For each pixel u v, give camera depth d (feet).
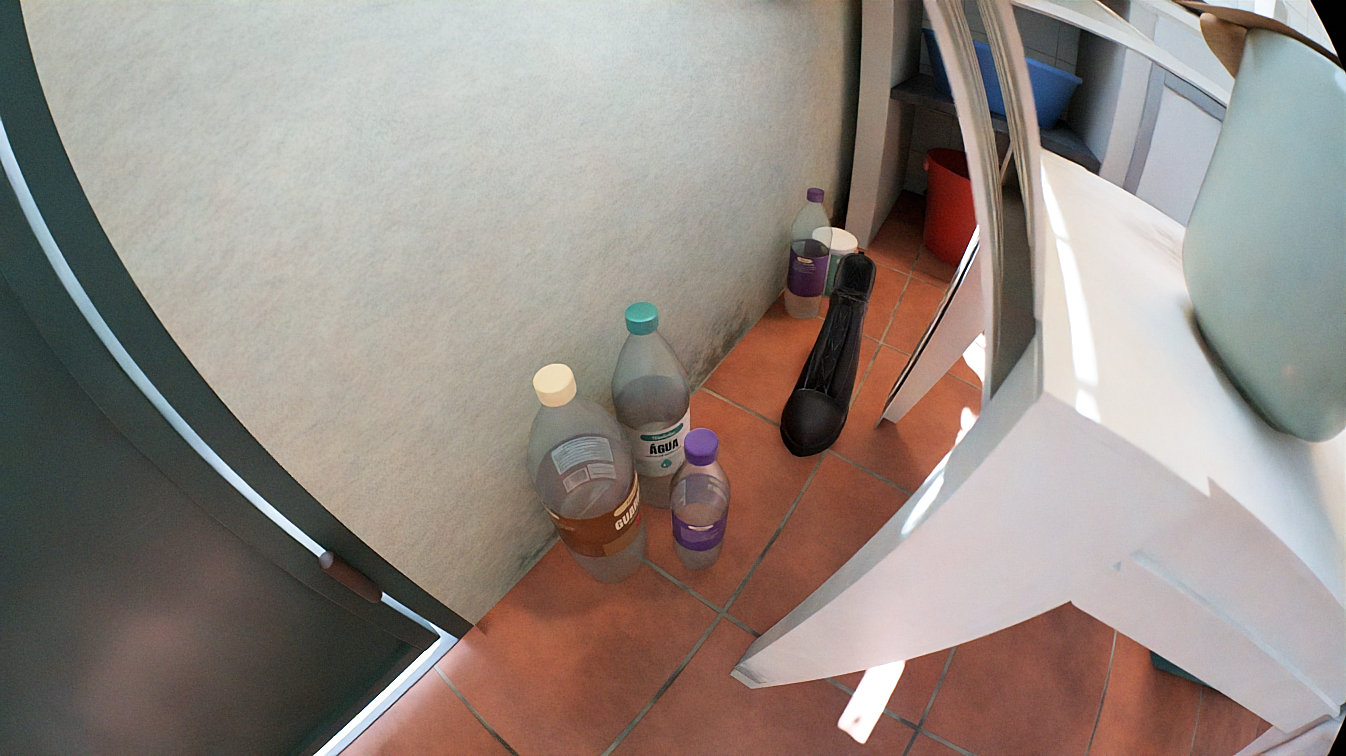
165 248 0.513
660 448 1.660
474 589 1.666
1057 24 1.719
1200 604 0.198
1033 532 0.384
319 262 0.784
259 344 0.742
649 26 1.130
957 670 1.270
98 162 0.339
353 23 0.586
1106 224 0.530
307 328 0.819
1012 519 0.403
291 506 0.925
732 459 2.183
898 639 0.679
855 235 3.289
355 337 0.921
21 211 0.236
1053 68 1.449
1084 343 0.341
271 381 0.791
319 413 0.915
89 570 0.504
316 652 1.168
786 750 1.255
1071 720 0.896
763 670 1.214
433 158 0.878
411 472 1.207
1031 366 0.370
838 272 2.099
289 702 1.116
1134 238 0.491
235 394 0.731
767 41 1.629
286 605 1.028
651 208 1.546
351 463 1.034
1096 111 1.491
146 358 0.545
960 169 2.977
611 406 1.892
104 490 0.533
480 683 1.589
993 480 0.405
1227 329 0.203
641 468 1.783
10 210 0.214
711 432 1.316
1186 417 0.234
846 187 3.434
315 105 0.625
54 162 0.262
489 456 1.440
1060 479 0.333
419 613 1.458
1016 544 0.410
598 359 1.685
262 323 0.732
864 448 2.088
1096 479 0.294
